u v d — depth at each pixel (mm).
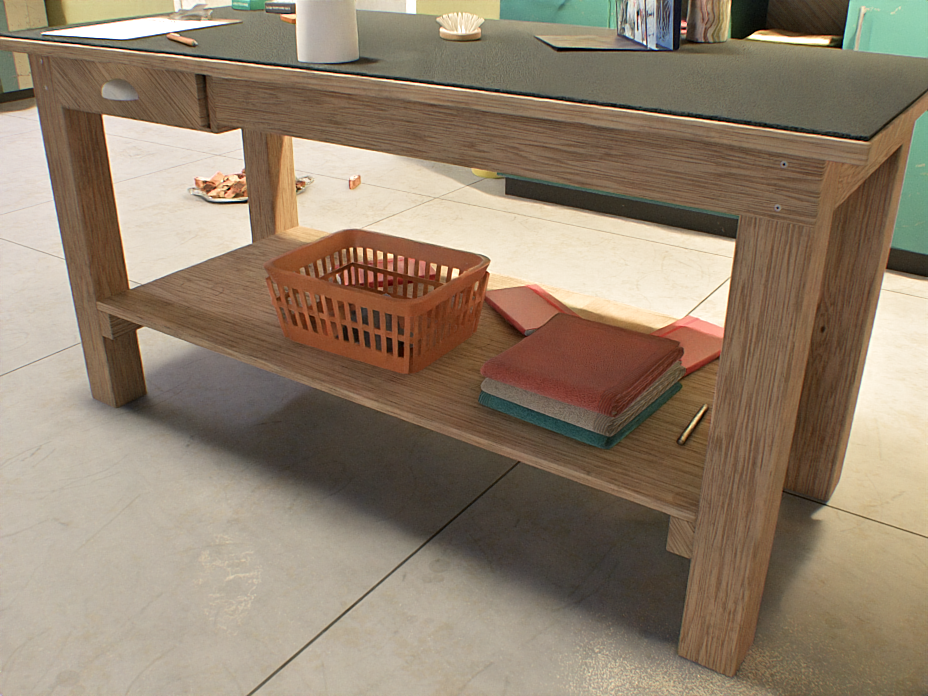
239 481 1769
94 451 1862
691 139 1018
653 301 2592
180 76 1483
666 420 1472
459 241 3049
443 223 3222
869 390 2116
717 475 1205
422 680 1313
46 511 1673
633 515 1676
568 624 1418
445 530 1634
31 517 1656
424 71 1257
